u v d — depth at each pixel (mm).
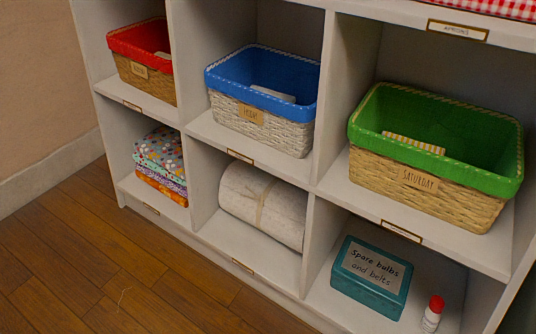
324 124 668
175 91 931
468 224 641
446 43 799
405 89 802
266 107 769
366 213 685
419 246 1051
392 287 874
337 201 713
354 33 677
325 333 946
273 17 1017
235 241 1054
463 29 471
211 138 857
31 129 1252
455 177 602
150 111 946
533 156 675
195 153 964
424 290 943
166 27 1152
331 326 920
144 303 1009
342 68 671
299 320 981
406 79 880
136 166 1224
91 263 1107
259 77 1010
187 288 1049
